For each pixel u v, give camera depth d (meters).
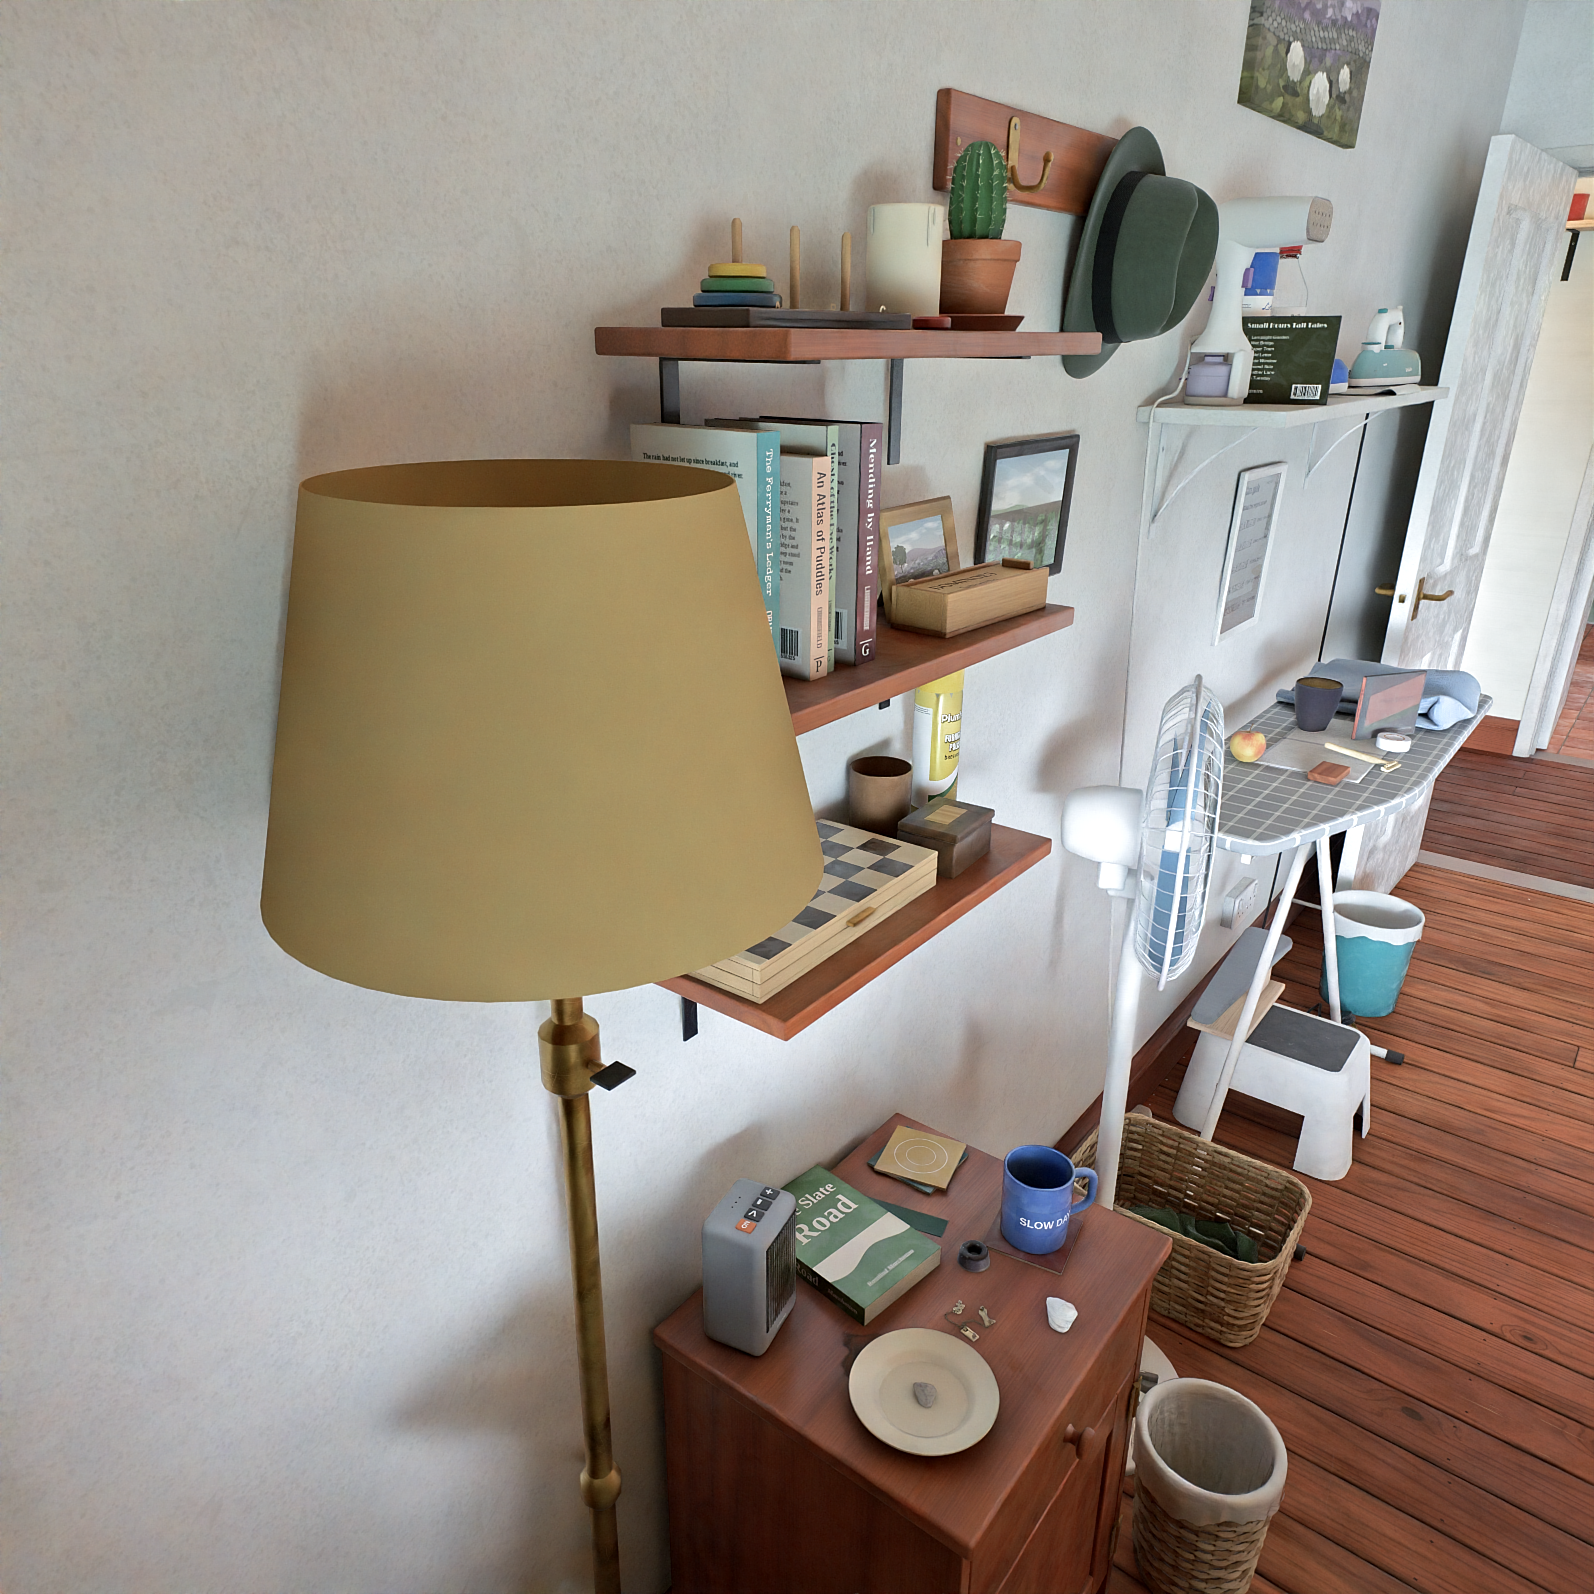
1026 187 1.298
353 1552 1.021
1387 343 2.415
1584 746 4.989
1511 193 2.652
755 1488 1.251
